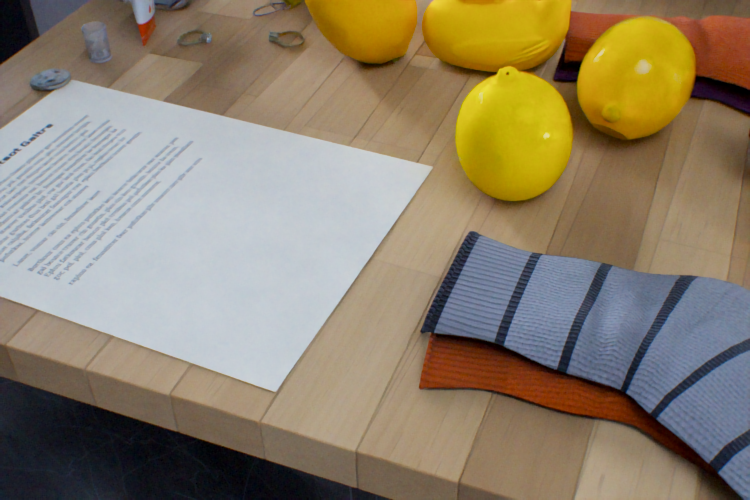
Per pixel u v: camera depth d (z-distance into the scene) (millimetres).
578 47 577
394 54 589
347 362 405
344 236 470
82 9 677
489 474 359
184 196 499
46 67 612
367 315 427
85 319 428
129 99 577
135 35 644
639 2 666
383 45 577
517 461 363
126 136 545
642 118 497
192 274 450
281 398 390
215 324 424
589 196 492
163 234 475
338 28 572
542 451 366
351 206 489
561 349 382
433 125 548
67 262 459
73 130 551
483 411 382
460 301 407
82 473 530
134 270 454
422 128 546
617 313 393
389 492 377
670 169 509
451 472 360
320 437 374
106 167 521
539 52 568
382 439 373
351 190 500
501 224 476
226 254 461
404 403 387
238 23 655
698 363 368
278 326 422
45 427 512
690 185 498
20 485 571
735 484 335
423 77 591
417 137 539
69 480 542
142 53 624
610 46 499
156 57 619
